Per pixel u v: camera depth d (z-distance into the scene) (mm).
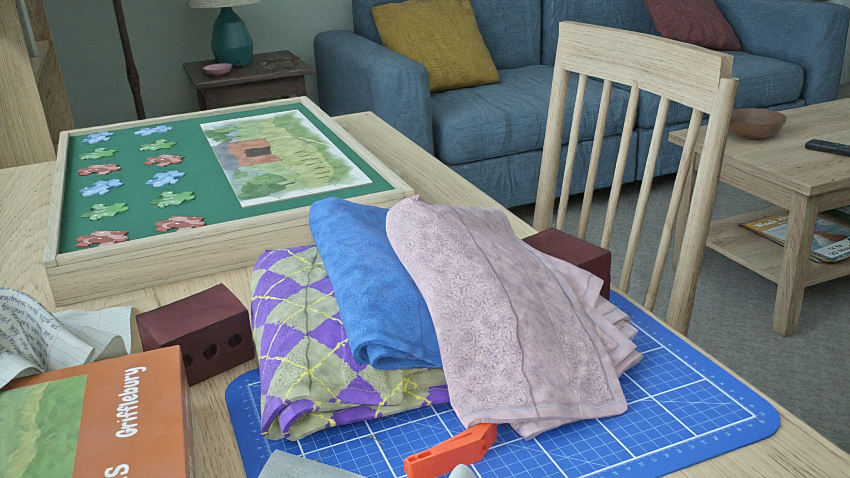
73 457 453
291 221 803
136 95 2646
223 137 1090
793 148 1971
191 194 887
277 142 1053
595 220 2684
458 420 548
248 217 814
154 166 992
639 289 2217
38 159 1782
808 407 1691
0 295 590
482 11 2989
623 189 2936
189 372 601
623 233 2573
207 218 818
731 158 1947
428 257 564
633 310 674
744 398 553
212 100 2546
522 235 836
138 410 492
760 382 1783
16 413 497
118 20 2541
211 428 559
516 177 2550
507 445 521
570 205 2821
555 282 600
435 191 972
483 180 2506
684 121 2749
